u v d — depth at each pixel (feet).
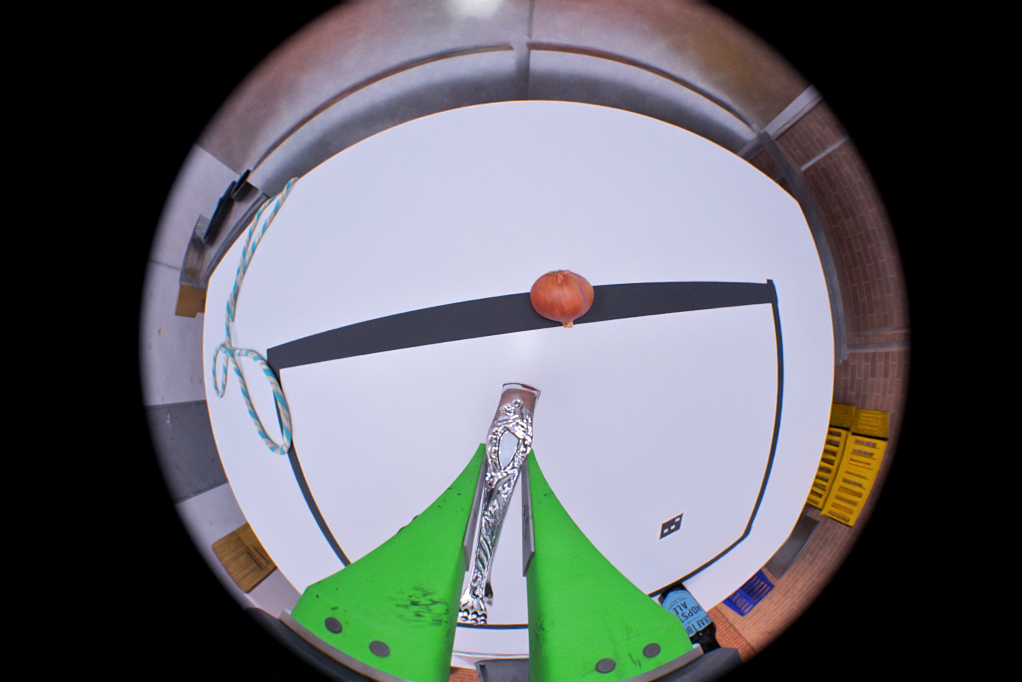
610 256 0.575
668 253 0.585
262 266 0.524
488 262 0.562
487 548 0.232
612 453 0.551
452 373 0.545
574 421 0.551
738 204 0.628
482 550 0.231
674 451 0.558
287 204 0.542
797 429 0.596
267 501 0.453
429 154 0.573
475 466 0.283
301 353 0.524
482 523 0.255
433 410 0.539
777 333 0.602
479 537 0.243
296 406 0.514
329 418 0.521
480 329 0.552
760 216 0.638
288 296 0.529
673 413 0.563
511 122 0.592
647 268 0.579
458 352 0.548
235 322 0.499
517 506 0.534
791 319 0.617
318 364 0.527
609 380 0.560
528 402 0.367
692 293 0.582
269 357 0.512
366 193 0.559
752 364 0.586
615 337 0.565
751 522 0.557
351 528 0.497
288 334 0.524
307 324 0.530
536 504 0.222
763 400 0.584
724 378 0.576
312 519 0.482
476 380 0.547
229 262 0.501
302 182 0.550
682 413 0.564
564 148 0.592
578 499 0.541
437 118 0.585
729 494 0.560
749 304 0.596
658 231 0.588
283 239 0.535
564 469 0.544
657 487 0.551
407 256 0.554
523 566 0.170
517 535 0.528
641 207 0.590
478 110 0.593
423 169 0.569
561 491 0.541
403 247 0.555
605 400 0.557
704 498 0.555
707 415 0.568
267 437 0.481
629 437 0.555
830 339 0.667
